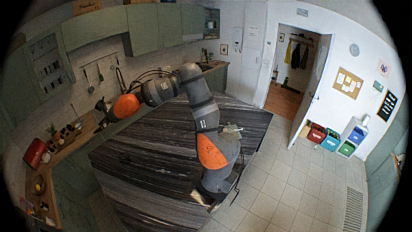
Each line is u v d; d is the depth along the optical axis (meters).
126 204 0.761
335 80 1.520
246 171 1.798
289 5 1.412
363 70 0.992
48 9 0.389
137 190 0.863
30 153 0.617
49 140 1.015
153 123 1.476
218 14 2.354
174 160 1.098
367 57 0.818
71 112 1.265
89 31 0.875
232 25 2.355
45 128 0.944
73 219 0.621
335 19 0.976
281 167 1.784
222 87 3.172
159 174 0.988
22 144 0.600
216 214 1.343
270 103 3.197
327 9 0.975
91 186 1.312
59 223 0.381
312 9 1.177
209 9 2.254
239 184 1.647
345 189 1.164
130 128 1.412
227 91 3.424
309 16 1.297
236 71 2.942
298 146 2.068
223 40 2.699
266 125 1.413
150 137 1.307
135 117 1.626
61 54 0.732
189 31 1.969
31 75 0.497
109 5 1.049
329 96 1.749
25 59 0.363
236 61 2.800
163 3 1.360
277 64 3.912
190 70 0.583
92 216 1.009
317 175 1.544
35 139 0.769
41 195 0.463
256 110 1.638
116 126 1.435
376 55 0.627
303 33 2.736
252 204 1.404
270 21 1.832
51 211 0.411
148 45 1.557
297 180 1.562
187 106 1.726
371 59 0.759
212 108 0.641
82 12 0.702
